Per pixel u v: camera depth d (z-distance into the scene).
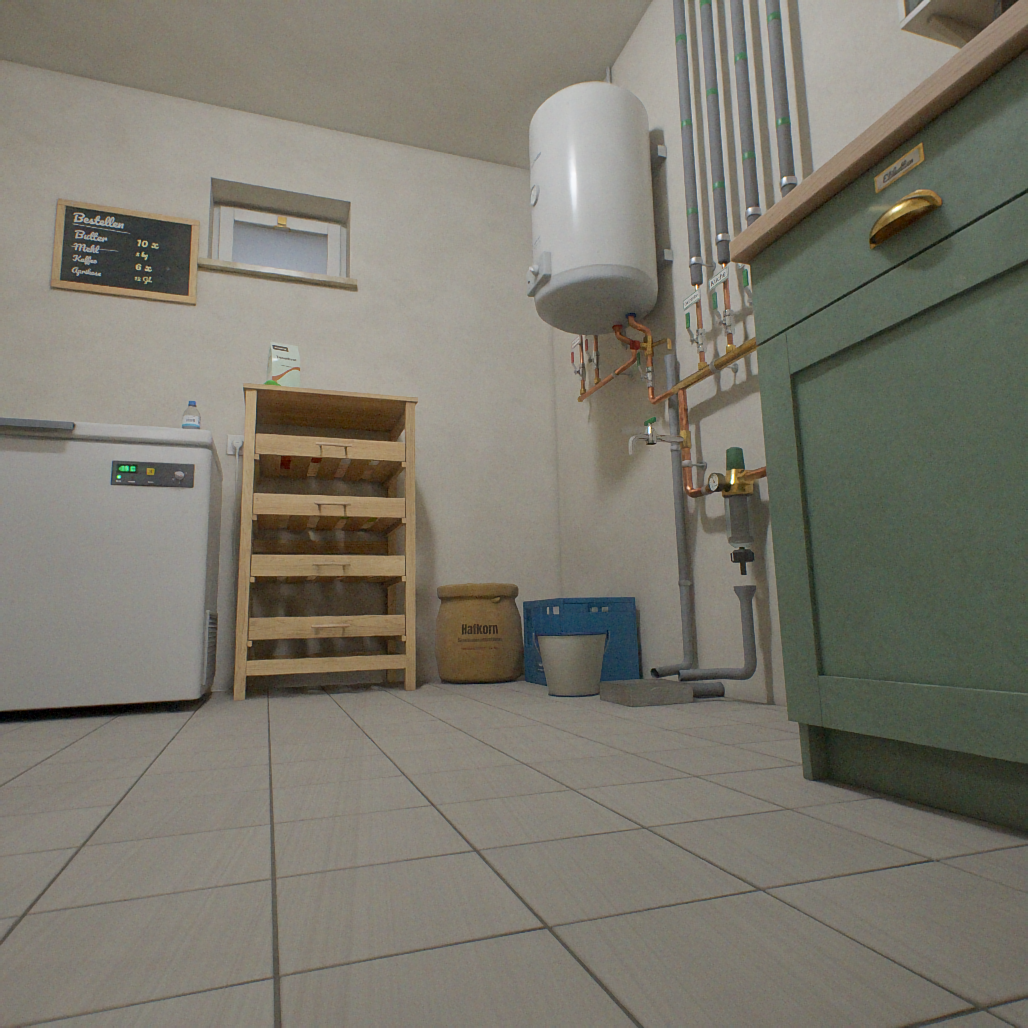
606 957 0.506
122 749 1.458
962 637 0.800
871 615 0.919
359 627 2.549
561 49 2.892
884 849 0.726
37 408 2.732
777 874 0.660
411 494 2.691
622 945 0.524
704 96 2.328
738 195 2.138
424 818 0.876
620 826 0.823
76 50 2.853
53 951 0.543
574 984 0.470
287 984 0.480
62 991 0.483
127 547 2.098
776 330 1.098
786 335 1.078
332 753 1.340
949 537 0.819
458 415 3.299
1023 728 0.727
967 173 0.805
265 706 2.179
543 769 1.146
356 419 2.967
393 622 2.592
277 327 3.086
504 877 0.670
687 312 2.379
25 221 2.826
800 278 1.052
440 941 0.538
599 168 2.347
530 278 2.476
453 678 2.768
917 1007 0.437
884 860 0.694
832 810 0.871
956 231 0.819
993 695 0.757
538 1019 0.431
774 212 1.076
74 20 2.716
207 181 3.090
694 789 0.992
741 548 1.957
